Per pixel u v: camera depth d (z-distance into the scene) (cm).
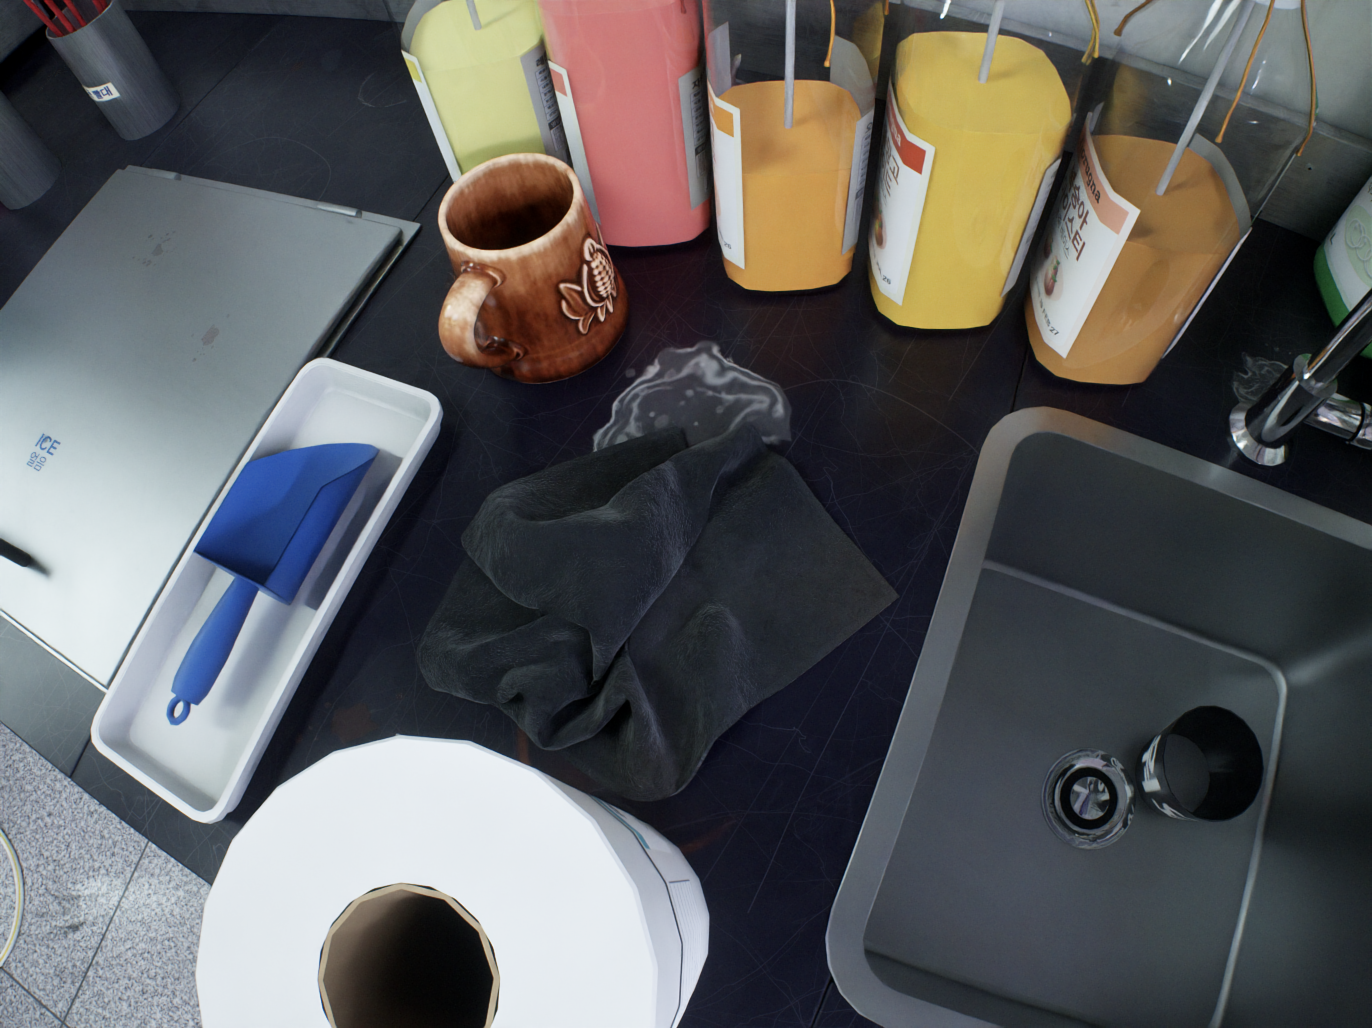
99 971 114.9
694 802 39.0
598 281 45.6
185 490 47.2
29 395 52.2
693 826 38.5
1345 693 47.6
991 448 45.8
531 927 16.7
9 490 48.6
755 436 46.0
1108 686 57.3
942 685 40.3
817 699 40.7
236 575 41.9
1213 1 42.4
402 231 55.8
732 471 46.0
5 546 43.9
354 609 44.5
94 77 59.8
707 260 53.3
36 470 49.1
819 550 43.9
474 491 47.2
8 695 43.5
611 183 48.1
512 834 17.6
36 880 122.0
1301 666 53.7
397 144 61.4
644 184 48.2
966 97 33.2
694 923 27.2
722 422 47.9
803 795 38.7
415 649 43.3
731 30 59.0
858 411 47.6
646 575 40.4
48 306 56.2
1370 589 44.1
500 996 16.1
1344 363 36.0
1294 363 39.1
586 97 42.1
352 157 61.3
